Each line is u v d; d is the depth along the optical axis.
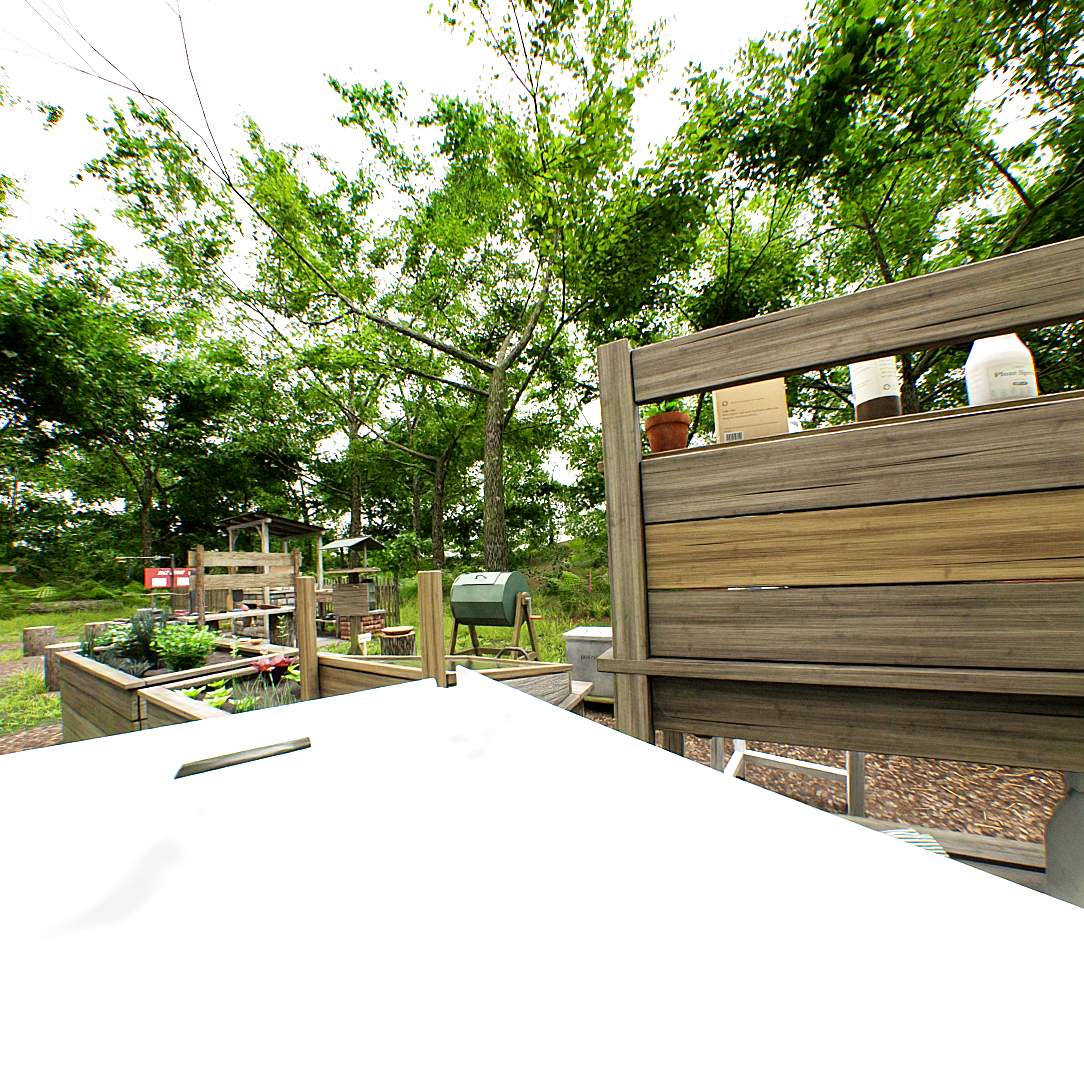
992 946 0.082
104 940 0.096
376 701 0.316
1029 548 0.413
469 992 0.086
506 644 5.291
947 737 0.455
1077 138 5.637
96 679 1.736
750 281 9.496
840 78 4.981
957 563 0.447
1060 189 5.917
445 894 0.117
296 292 11.117
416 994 0.085
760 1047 0.070
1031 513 0.412
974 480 0.438
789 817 0.124
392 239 10.705
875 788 1.473
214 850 0.135
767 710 0.559
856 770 1.069
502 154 10.163
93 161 16.102
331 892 0.117
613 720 2.453
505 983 0.088
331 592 6.259
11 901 0.107
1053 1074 0.059
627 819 0.151
